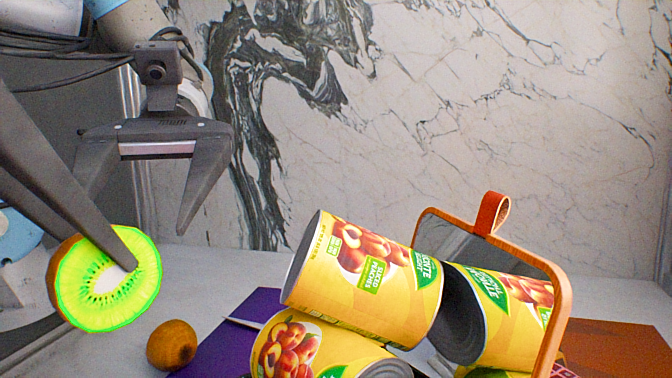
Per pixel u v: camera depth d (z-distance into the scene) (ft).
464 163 2.465
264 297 2.257
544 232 2.431
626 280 2.349
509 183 2.425
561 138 2.310
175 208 3.029
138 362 1.763
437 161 2.501
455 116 2.425
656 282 2.303
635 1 2.102
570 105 2.267
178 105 1.393
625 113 2.210
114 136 1.271
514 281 0.928
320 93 2.595
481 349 0.982
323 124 2.630
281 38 2.587
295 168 2.736
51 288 0.724
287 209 2.809
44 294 1.822
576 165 2.318
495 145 2.402
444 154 2.483
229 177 2.870
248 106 2.731
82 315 0.746
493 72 2.328
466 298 1.060
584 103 2.248
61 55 1.464
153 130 1.289
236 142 2.804
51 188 0.652
